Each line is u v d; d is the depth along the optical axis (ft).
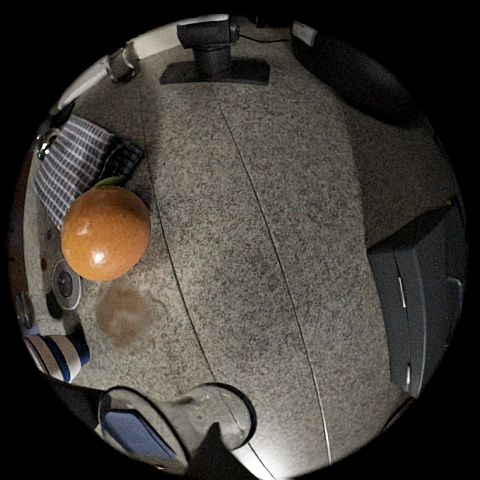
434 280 0.457
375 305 0.745
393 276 0.604
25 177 3.962
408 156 0.817
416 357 0.484
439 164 0.824
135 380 0.714
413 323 0.513
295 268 0.761
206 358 0.738
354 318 0.742
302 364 0.726
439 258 0.463
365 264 0.762
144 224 0.585
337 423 0.687
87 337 0.729
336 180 0.793
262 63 0.826
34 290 0.743
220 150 0.803
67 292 0.674
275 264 0.762
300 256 0.764
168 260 0.763
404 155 0.816
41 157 0.725
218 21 0.375
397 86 0.443
